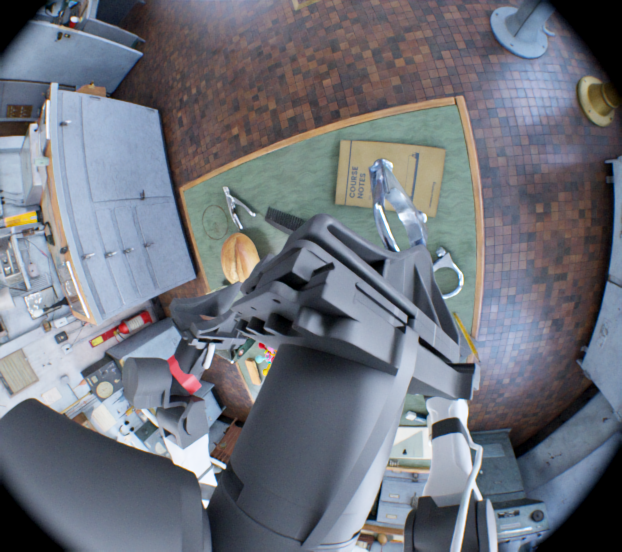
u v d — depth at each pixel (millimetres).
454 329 93
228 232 547
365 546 893
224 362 2215
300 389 58
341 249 58
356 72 937
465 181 312
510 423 1149
